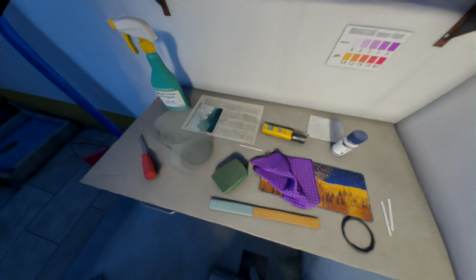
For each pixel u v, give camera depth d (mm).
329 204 341
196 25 383
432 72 340
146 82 645
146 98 762
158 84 411
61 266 909
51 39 561
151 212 1087
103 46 528
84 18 447
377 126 482
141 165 395
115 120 1179
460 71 322
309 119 495
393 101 428
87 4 406
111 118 1162
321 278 692
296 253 959
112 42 502
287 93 498
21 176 1180
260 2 310
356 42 325
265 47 386
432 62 323
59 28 504
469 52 289
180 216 1073
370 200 350
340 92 445
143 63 550
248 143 438
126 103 870
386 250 296
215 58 452
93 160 1249
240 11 332
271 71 442
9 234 993
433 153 369
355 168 397
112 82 714
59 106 1229
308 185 363
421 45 303
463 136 318
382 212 336
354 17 293
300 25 326
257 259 935
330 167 395
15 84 1054
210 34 393
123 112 998
